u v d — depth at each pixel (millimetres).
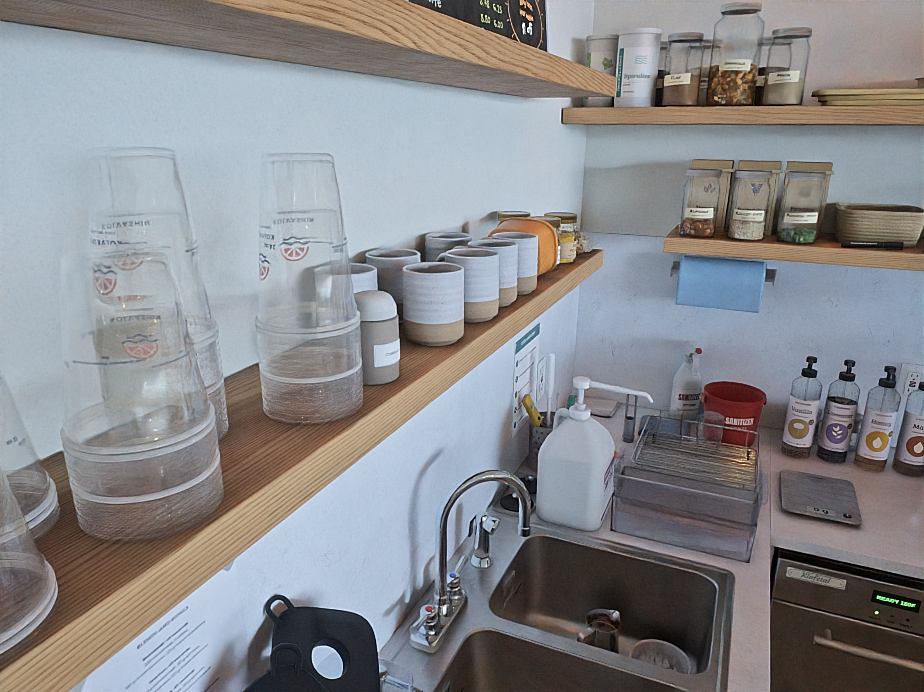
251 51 655
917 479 1766
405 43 614
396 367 728
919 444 1745
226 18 461
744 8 1588
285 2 460
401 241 1072
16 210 509
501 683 1248
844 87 1763
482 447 1527
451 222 1238
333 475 599
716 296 1907
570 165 1945
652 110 1692
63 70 528
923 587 1457
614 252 2118
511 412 1695
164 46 611
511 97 1435
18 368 526
